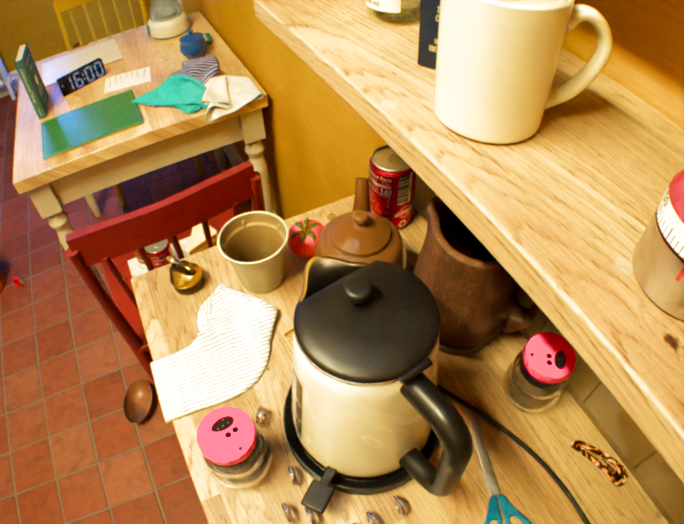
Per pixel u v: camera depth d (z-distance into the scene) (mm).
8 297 1866
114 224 842
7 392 1581
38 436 1476
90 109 1323
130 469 1411
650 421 197
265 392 594
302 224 716
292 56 1074
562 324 239
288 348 633
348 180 1050
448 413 353
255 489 517
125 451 1451
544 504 487
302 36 422
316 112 1071
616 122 327
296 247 704
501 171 292
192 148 1374
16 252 2032
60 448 1450
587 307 225
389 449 451
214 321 648
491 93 278
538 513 481
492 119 291
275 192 1752
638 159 298
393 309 395
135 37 1655
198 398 585
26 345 1712
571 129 320
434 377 427
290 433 539
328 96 973
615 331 216
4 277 1912
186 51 1448
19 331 1754
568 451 524
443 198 306
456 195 290
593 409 539
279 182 1640
